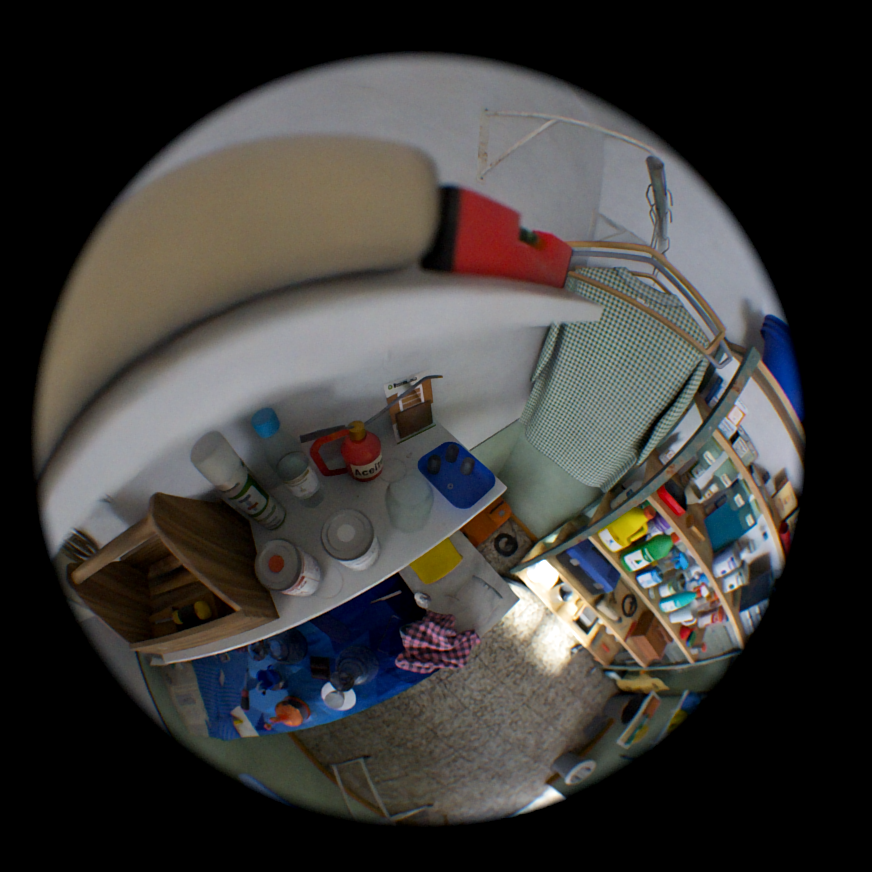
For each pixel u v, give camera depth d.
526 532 1.655
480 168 0.189
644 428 0.404
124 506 0.161
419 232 0.062
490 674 0.915
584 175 0.228
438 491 0.446
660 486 0.464
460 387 0.611
